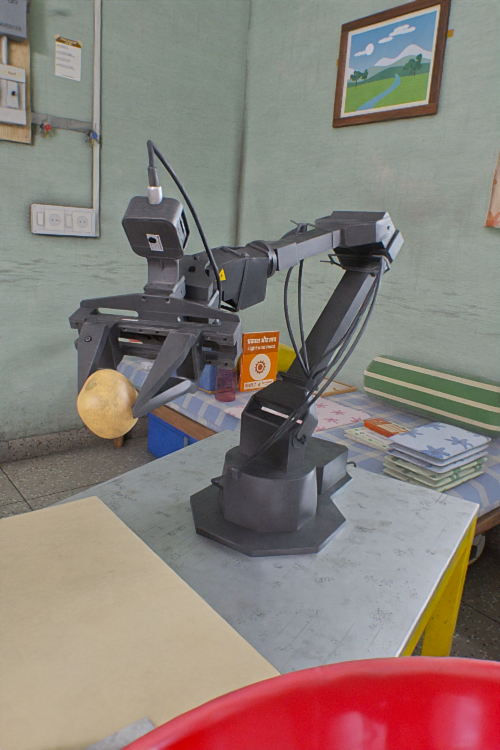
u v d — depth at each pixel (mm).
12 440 2377
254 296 621
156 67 2396
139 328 460
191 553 642
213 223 2779
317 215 2416
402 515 769
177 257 458
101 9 2191
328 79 2281
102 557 483
